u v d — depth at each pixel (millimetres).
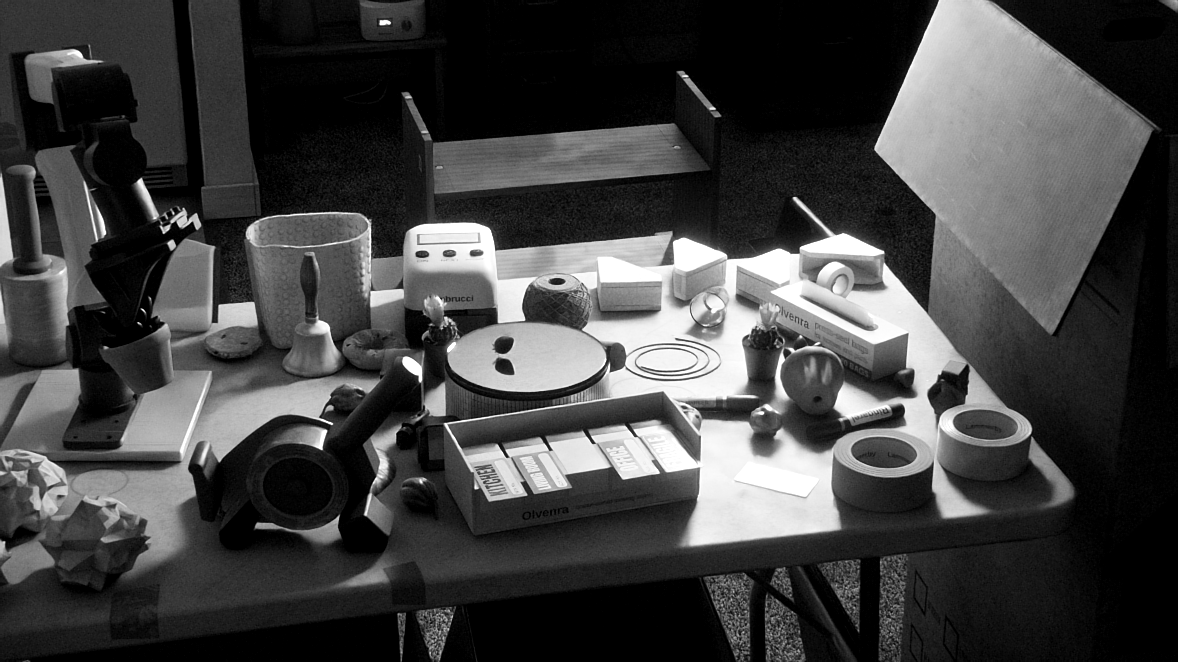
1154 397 2513
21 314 2739
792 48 5538
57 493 2425
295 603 2295
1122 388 2508
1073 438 2652
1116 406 2527
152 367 2398
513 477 2390
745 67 5698
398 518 2432
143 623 2265
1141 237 2424
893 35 5590
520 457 2431
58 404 2649
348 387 2644
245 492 2383
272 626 2303
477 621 3001
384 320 2900
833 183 5299
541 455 2435
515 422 2487
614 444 2459
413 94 5881
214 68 4926
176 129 5096
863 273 3021
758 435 2610
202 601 2280
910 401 2692
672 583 3027
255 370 2765
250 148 5031
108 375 2585
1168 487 2576
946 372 2630
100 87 2325
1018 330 2786
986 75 2729
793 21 5505
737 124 5675
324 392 2710
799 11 5497
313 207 5155
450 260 2810
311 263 2710
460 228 2906
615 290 2913
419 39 5457
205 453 2344
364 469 2334
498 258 4473
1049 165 2538
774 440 2599
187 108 5761
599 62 6078
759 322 2731
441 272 2790
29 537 2398
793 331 2839
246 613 2287
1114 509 2575
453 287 2790
